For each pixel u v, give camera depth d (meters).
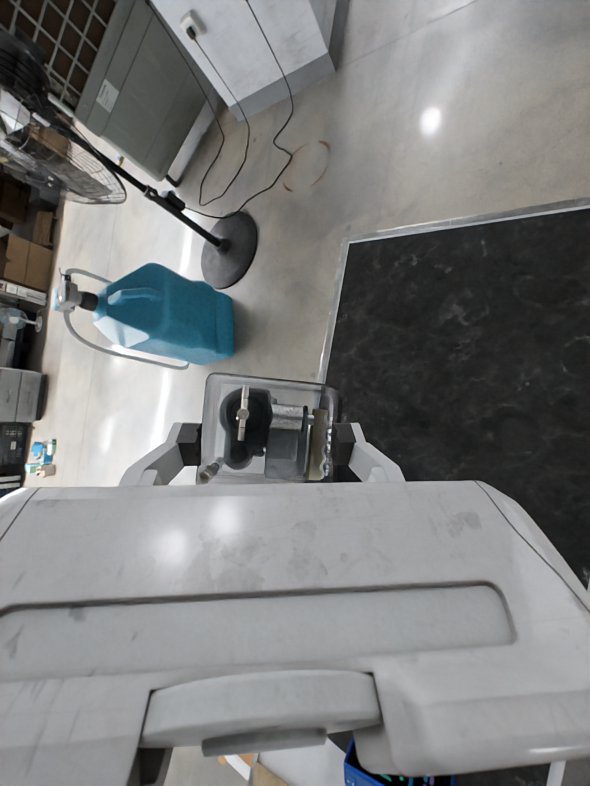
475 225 0.402
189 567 0.085
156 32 1.637
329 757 0.465
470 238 0.404
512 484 0.362
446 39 1.293
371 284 0.476
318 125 1.630
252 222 1.834
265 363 1.724
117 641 0.072
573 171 1.034
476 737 0.055
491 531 0.100
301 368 1.588
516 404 0.365
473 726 0.056
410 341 0.438
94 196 1.384
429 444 0.415
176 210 1.583
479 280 0.395
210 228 2.068
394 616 0.081
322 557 0.090
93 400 2.837
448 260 0.417
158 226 2.423
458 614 0.082
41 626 0.074
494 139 1.170
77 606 0.078
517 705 0.059
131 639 0.073
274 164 1.785
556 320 0.350
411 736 0.059
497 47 1.185
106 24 1.544
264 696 0.055
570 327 0.343
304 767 0.486
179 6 1.426
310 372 1.556
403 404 0.438
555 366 0.348
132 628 0.075
